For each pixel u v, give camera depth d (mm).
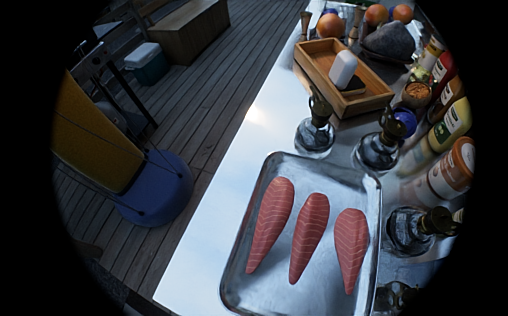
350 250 290
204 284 290
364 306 249
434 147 391
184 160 1464
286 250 309
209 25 2286
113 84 1932
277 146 431
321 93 520
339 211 339
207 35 2315
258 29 2618
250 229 330
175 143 1561
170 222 1204
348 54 420
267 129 460
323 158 407
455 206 323
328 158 406
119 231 1177
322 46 606
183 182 1201
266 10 3033
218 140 1552
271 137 446
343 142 427
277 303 267
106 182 994
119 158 1035
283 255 305
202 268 304
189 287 288
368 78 500
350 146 420
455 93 348
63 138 700
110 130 945
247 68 2083
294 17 2809
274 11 2994
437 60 420
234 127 1619
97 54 961
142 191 1139
